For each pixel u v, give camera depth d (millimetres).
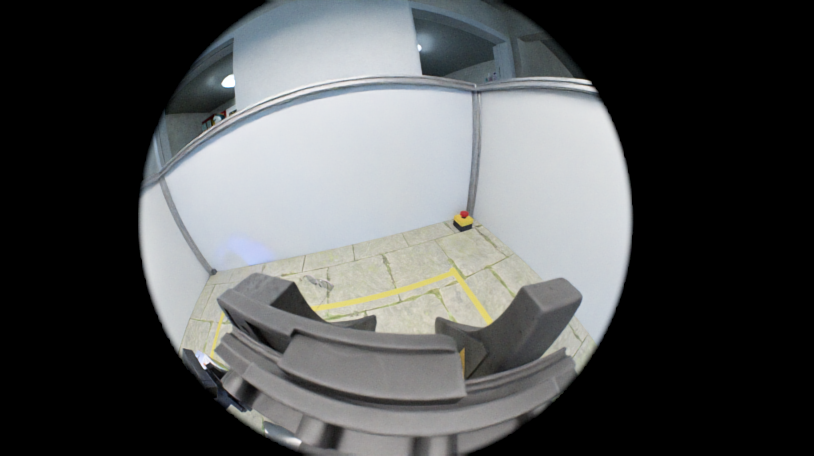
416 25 832
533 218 428
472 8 365
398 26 364
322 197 584
